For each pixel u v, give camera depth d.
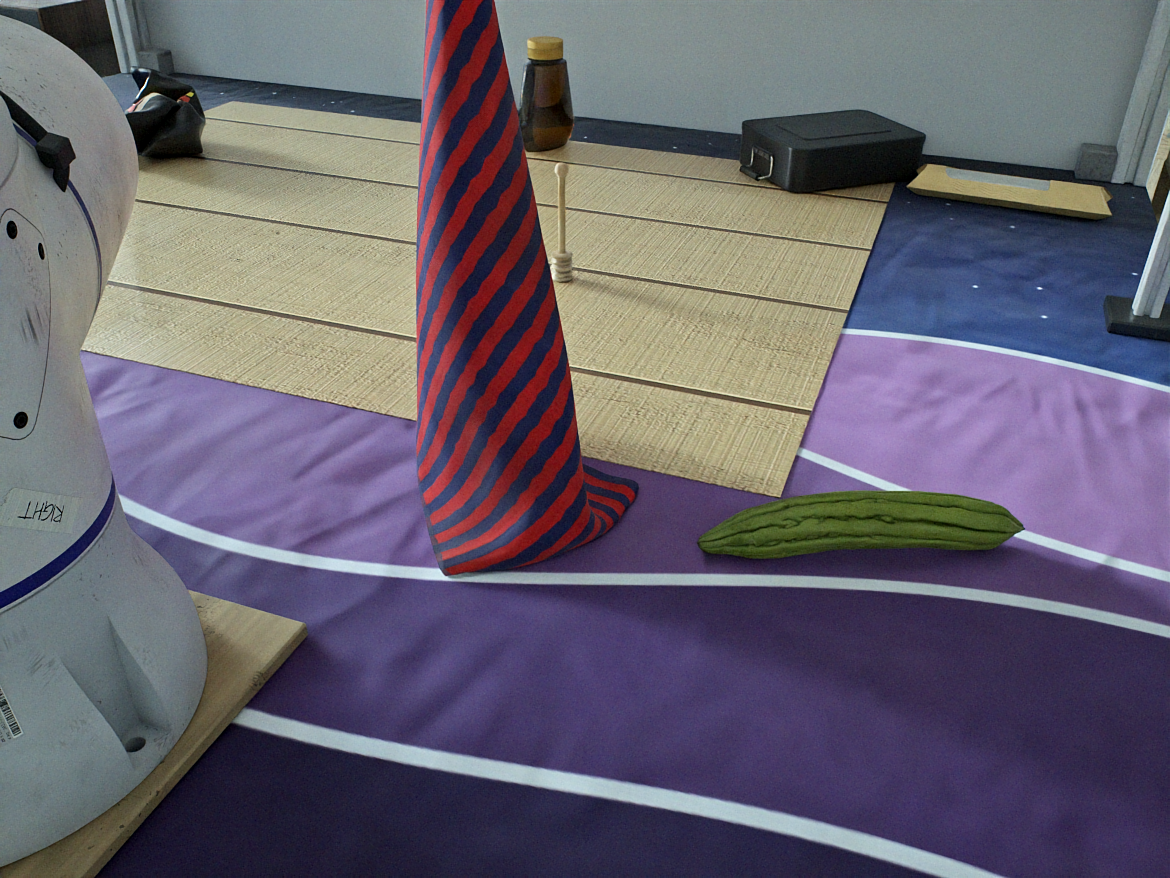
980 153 1.313
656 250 1.030
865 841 0.442
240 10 1.585
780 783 0.468
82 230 0.457
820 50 1.319
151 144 1.237
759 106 1.381
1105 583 0.593
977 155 1.315
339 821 0.447
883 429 0.738
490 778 0.468
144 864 0.428
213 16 1.606
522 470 0.586
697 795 0.462
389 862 0.430
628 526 0.634
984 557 0.613
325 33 1.553
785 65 1.343
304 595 0.575
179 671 0.469
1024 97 1.263
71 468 0.406
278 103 1.518
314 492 0.661
